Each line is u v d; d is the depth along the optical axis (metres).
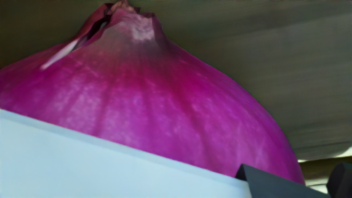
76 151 0.093
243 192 0.098
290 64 0.171
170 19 0.173
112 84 0.139
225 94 0.147
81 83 0.138
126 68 0.142
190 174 0.098
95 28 0.151
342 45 0.167
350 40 0.167
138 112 0.135
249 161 0.139
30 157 0.087
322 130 0.173
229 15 0.170
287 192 0.097
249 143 0.141
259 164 0.140
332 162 0.182
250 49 0.171
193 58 0.155
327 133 0.173
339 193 0.152
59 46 0.151
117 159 0.094
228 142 0.139
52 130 0.096
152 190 0.090
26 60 0.151
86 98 0.136
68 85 0.138
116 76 0.140
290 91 0.172
